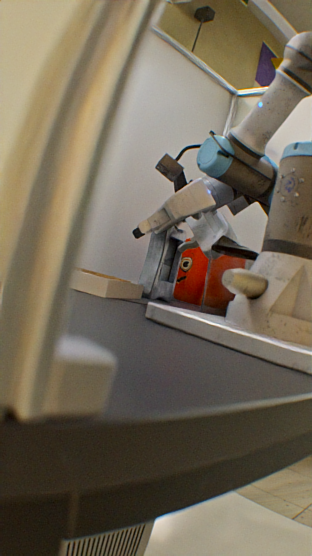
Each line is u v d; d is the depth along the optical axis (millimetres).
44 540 110
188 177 1378
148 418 122
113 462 113
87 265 1151
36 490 94
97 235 1157
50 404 96
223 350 322
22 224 82
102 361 106
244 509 1058
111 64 91
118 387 144
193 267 1160
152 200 1281
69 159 92
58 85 81
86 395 103
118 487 131
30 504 105
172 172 677
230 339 345
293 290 377
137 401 133
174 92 1259
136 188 1226
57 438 97
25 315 91
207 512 1006
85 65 84
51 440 96
